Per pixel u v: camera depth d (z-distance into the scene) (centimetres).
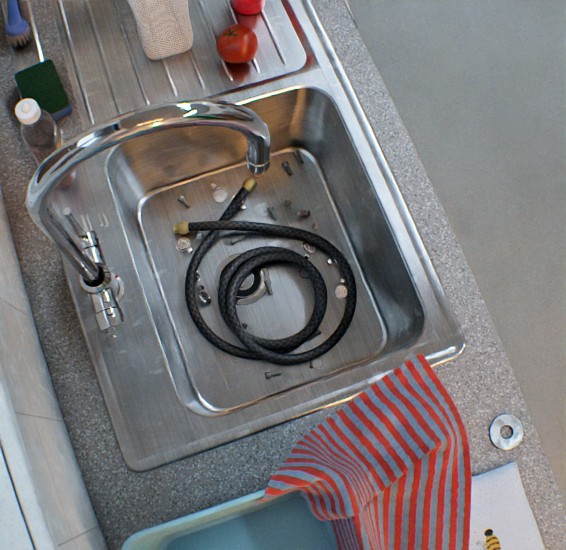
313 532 85.7
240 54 99.9
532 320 190.0
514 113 207.8
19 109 79.1
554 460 179.4
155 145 104.0
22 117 78.8
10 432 62.4
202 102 54.6
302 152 121.0
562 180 202.6
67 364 90.3
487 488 88.3
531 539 86.6
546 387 184.9
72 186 96.8
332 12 107.6
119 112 101.0
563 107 209.8
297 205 118.4
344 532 80.2
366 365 92.3
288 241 116.6
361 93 103.7
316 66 104.3
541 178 202.2
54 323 91.6
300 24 106.3
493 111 207.5
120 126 52.2
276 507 86.4
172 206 117.1
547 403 183.7
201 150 110.8
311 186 119.5
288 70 104.5
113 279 87.8
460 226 196.3
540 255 195.4
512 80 211.2
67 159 53.1
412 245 97.2
